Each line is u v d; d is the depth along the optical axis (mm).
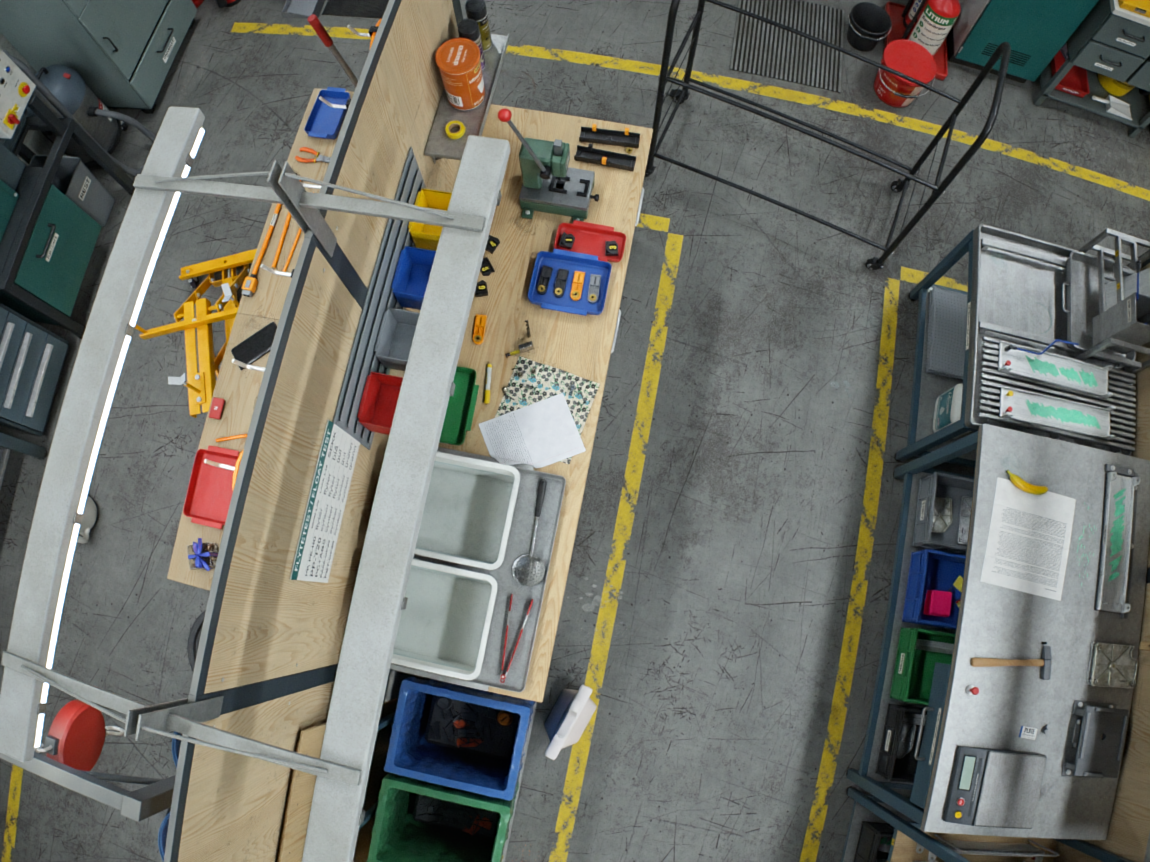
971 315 2854
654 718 3257
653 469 3477
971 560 2481
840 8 3988
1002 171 3765
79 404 1496
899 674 3046
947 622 3132
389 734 3010
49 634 1425
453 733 2928
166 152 1614
